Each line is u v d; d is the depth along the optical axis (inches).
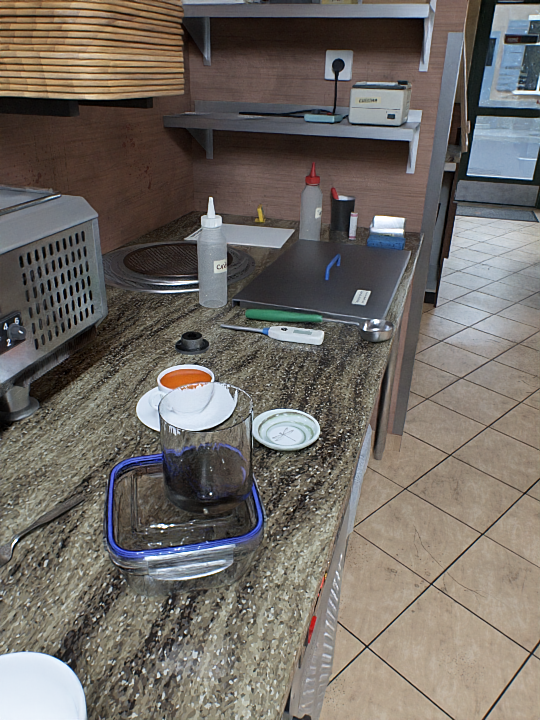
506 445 91.83
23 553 24.15
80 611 21.67
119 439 31.62
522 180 249.98
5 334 27.28
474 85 240.20
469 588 66.23
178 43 40.55
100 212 60.51
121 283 53.41
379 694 54.72
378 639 60.00
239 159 77.54
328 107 71.25
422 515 76.91
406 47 66.08
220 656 20.15
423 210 73.13
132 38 35.05
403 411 86.34
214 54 72.74
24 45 33.13
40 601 22.03
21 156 48.34
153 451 30.72
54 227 29.84
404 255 61.84
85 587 22.66
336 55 68.18
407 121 69.24
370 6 57.49
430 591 65.70
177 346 41.63
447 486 82.41
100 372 38.41
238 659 20.07
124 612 21.67
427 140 69.58
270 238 68.75
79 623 21.20
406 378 83.86
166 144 71.75
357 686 55.38
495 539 73.27
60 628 21.00
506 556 70.74
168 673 19.54
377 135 62.42
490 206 255.72
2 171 46.58
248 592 22.63
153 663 19.86
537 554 71.15
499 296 152.99
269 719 18.25
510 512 77.85
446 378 111.40
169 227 72.97
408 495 80.47
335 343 43.33
